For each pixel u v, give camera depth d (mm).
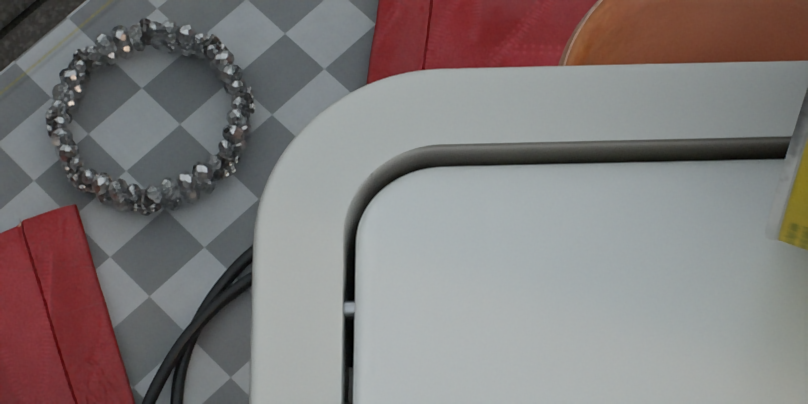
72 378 682
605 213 324
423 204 327
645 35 602
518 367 309
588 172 329
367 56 736
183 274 704
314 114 727
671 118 328
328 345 314
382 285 319
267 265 320
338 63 735
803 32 597
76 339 687
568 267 319
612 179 328
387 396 308
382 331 314
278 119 727
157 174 720
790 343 310
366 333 314
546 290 317
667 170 328
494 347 311
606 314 314
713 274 317
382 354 312
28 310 691
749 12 599
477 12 729
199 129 727
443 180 329
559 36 719
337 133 330
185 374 685
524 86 332
